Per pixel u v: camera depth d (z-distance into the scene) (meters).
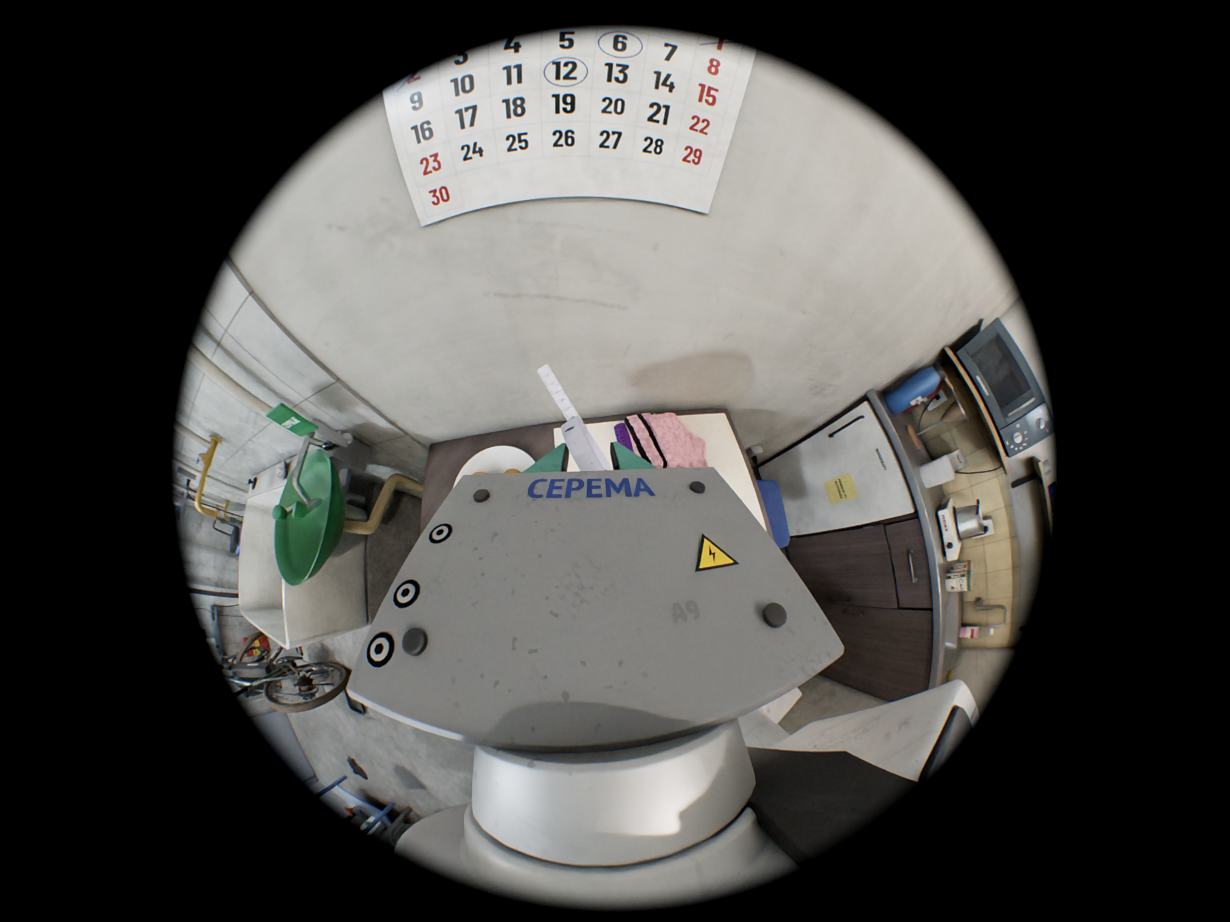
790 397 0.531
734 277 0.209
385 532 0.525
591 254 0.176
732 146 0.062
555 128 0.051
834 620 0.677
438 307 0.180
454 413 0.369
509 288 0.192
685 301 0.248
